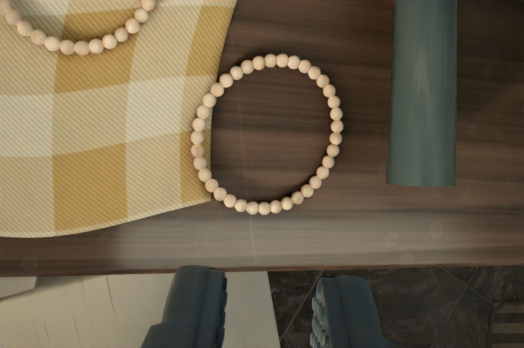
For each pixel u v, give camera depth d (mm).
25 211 205
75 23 204
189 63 218
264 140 234
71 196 210
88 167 211
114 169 214
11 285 1135
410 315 1473
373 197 253
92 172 212
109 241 218
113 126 213
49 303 394
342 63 241
